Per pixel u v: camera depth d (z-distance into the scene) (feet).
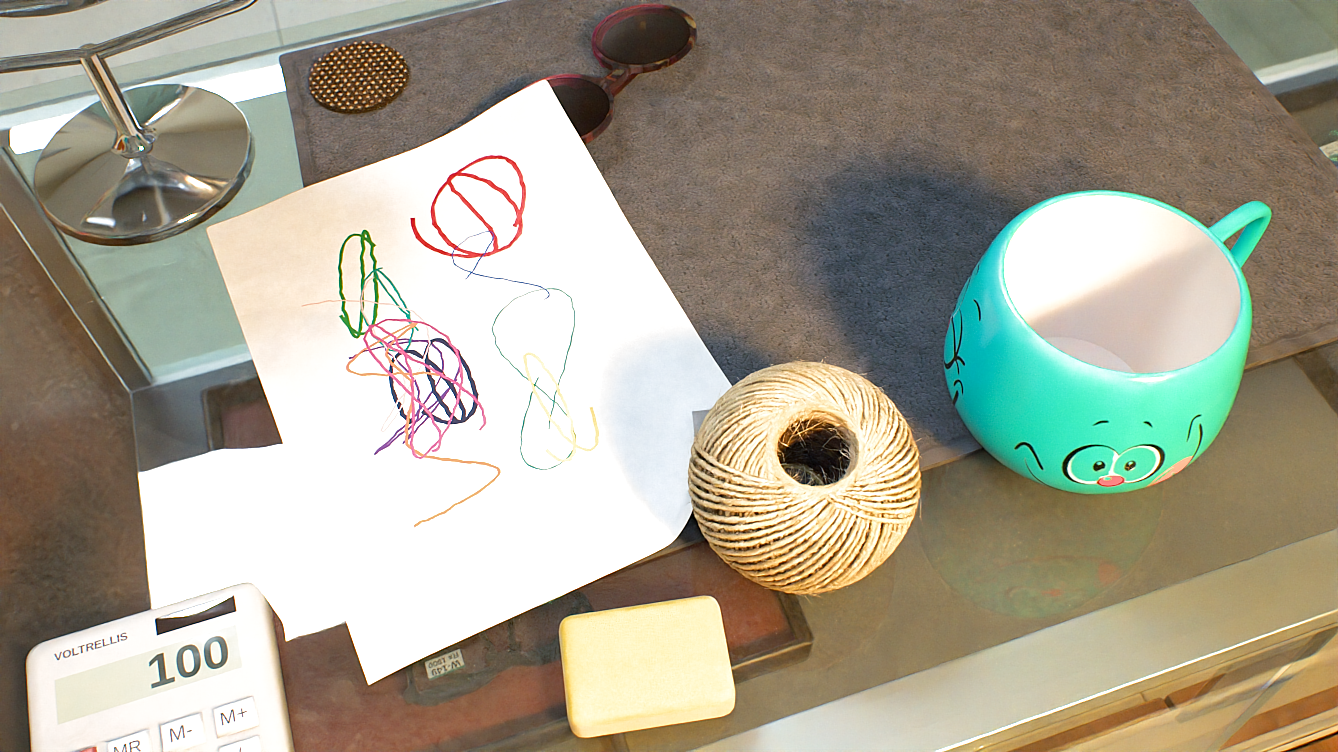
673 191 2.277
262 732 1.671
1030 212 1.751
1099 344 1.977
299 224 2.254
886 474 1.649
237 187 2.314
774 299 2.127
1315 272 2.131
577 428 1.984
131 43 2.142
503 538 1.874
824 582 1.684
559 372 2.047
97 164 2.293
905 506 1.715
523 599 1.815
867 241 2.196
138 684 1.706
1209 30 2.494
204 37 7.197
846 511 1.627
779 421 1.663
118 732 1.672
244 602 1.770
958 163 2.300
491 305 2.132
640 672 1.686
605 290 2.145
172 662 1.723
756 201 2.258
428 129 2.387
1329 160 2.281
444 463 1.952
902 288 2.133
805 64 2.466
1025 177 2.275
